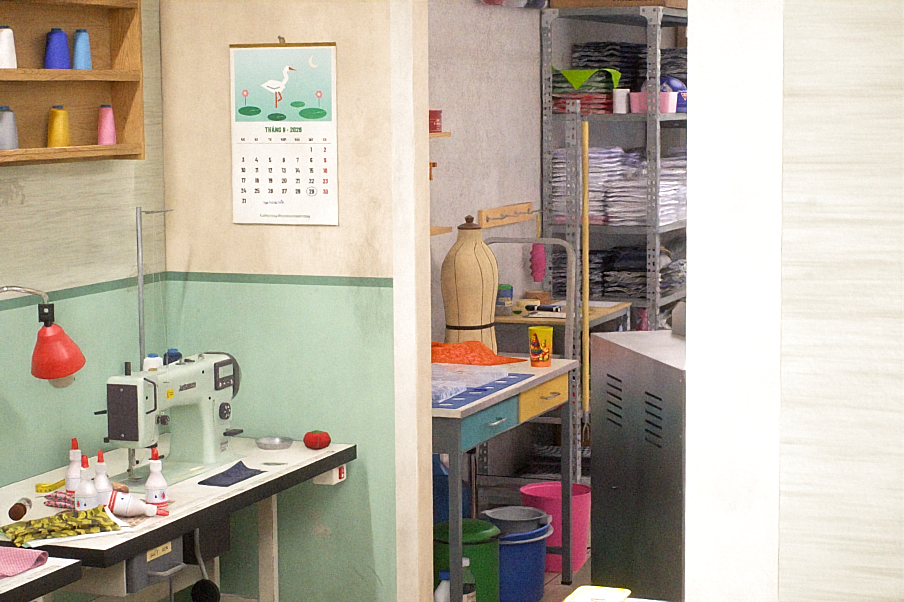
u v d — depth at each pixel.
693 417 1.184
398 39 4.782
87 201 4.730
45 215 4.561
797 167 1.148
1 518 4.066
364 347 4.906
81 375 4.729
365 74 4.828
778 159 1.148
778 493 1.169
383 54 4.804
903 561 1.149
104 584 3.928
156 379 4.404
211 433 4.646
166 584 4.796
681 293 8.197
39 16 4.496
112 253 4.846
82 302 4.723
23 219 4.476
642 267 7.905
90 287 4.755
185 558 4.712
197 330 5.079
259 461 4.673
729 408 1.175
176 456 4.667
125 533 3.917
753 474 1.173
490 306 6.670
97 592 3.936
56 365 4.176
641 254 7.938
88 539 3.867
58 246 4.617
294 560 5.044
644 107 7.814
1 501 4.237
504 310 7.291
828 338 1.152
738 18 1.148
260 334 5.012
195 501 4.220
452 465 5.440
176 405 4.522
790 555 1.174
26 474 4.520
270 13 4.907
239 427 5.063
